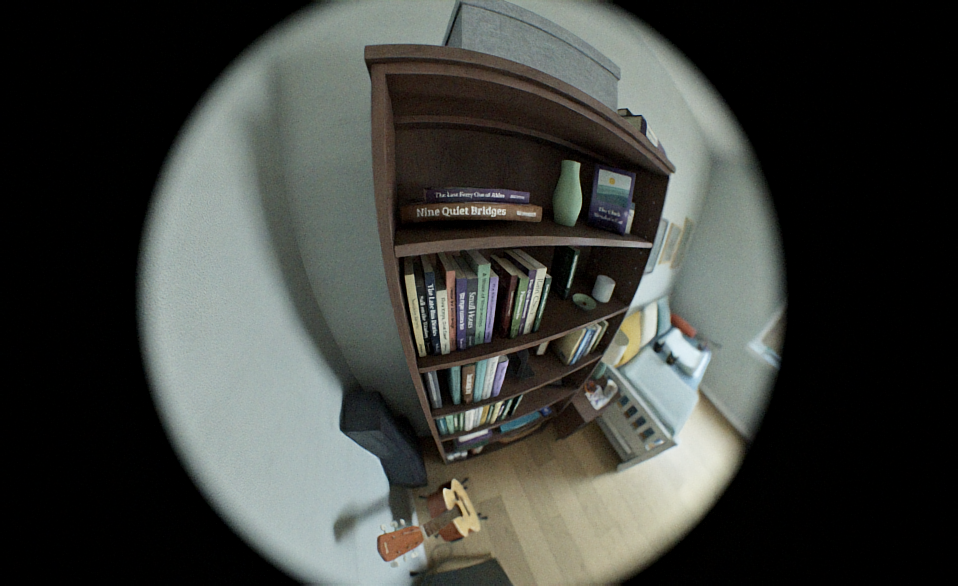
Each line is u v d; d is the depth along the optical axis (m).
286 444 0.228
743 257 0.671
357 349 0.711
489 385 0.567
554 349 0.784
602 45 0.249
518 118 0.317
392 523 0.279
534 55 0.144
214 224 0.142
